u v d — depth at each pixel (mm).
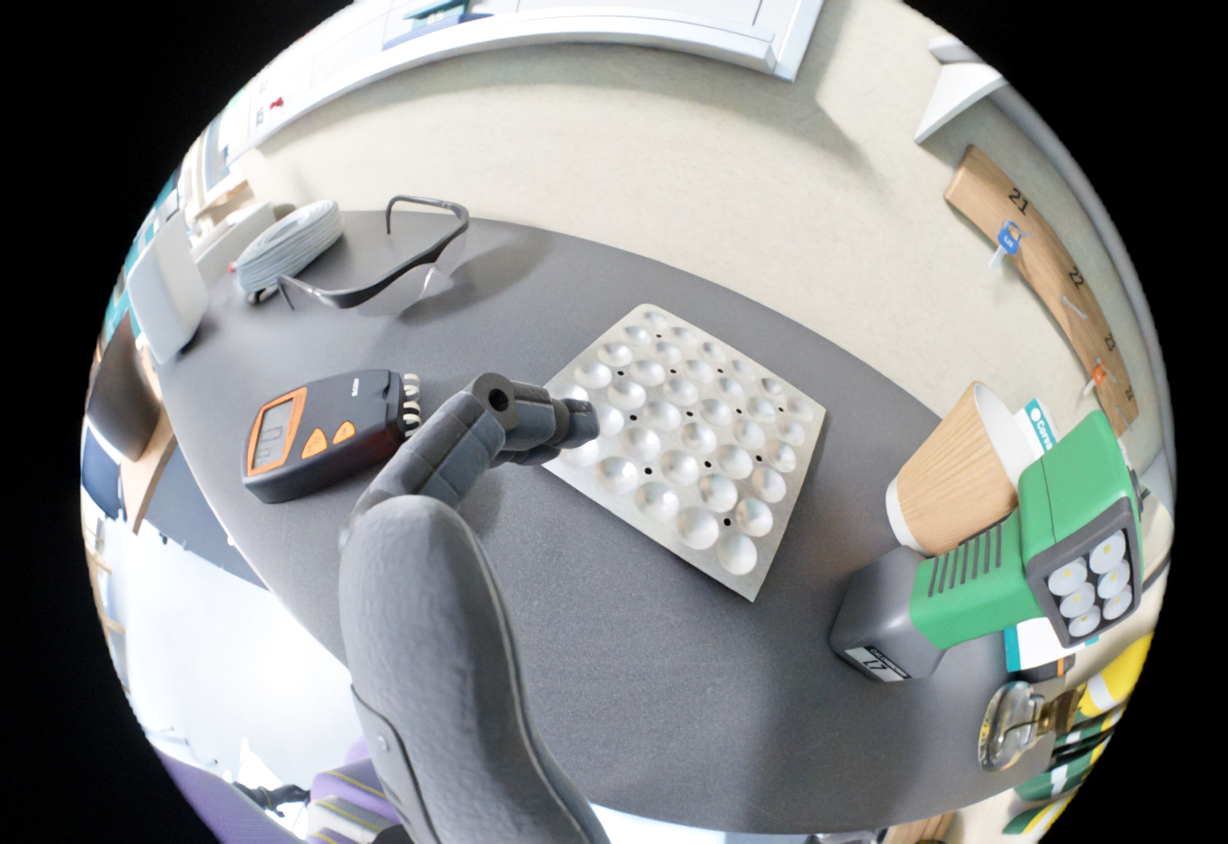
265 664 668
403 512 50
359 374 181
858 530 220
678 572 188
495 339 244
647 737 146
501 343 243
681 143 220
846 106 133
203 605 638
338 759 613
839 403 277
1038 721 95
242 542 139
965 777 127
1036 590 62
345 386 175
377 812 324
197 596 638
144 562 500
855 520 223
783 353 292
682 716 153
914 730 154
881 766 141
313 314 235
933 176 141
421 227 322
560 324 261
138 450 203
